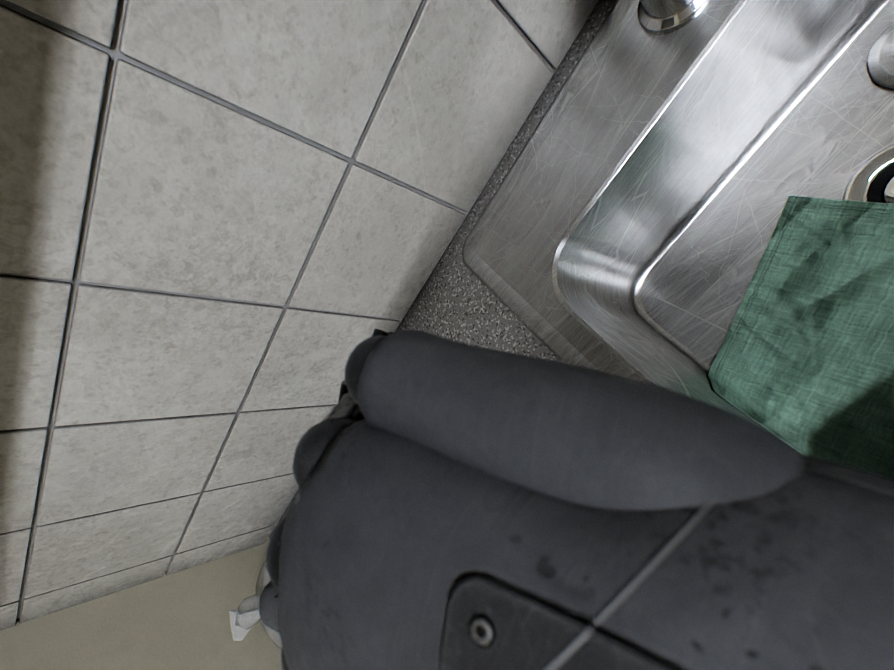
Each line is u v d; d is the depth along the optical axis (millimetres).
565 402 53
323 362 472
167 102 239
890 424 343
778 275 396
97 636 517
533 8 322
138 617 551
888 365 345
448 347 67
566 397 54
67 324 294
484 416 56
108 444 382
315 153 305
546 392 55
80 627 515
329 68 272
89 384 331
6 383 295
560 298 365
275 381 449
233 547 658
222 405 429
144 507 471
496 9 307
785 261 393
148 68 227
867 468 350
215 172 277
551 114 375
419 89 316
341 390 122
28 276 261
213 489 526
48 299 274
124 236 273
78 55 207
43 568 447
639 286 481
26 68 200
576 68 360
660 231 439
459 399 59
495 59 334
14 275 257
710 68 310
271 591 123
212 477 504
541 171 381
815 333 376
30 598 470
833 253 371
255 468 541
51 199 239
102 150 238
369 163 335
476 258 427
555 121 373
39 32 195
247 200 301
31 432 331
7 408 308
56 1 191
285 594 70
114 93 224
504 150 405
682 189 405
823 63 379
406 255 429
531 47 348
